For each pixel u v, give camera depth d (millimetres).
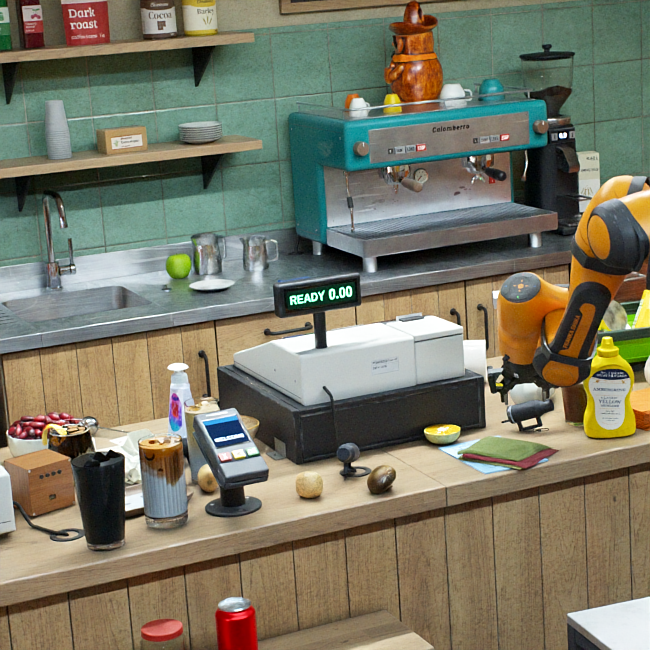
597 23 5604
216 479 2749
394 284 4767
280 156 5196
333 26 5190
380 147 4806
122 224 5015
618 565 3099
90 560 2619
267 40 5104
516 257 4951
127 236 5029
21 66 4794
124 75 4930
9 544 2715
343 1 5169
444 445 3094
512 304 2789
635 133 5757
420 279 4801
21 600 2568
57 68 4840
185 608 2726
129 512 2797
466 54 5412
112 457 2649
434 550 2915
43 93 4836
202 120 5062
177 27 4982
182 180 5071
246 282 4833
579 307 2653
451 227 4900
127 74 4933
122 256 5028
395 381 3109
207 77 5043
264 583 2781
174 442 2728
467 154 4940
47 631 2629
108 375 4466
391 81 5072
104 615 2665
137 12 4921
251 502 2821
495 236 4964
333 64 5214
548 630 3058
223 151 4877
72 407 4439
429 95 5068
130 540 2696
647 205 2432
